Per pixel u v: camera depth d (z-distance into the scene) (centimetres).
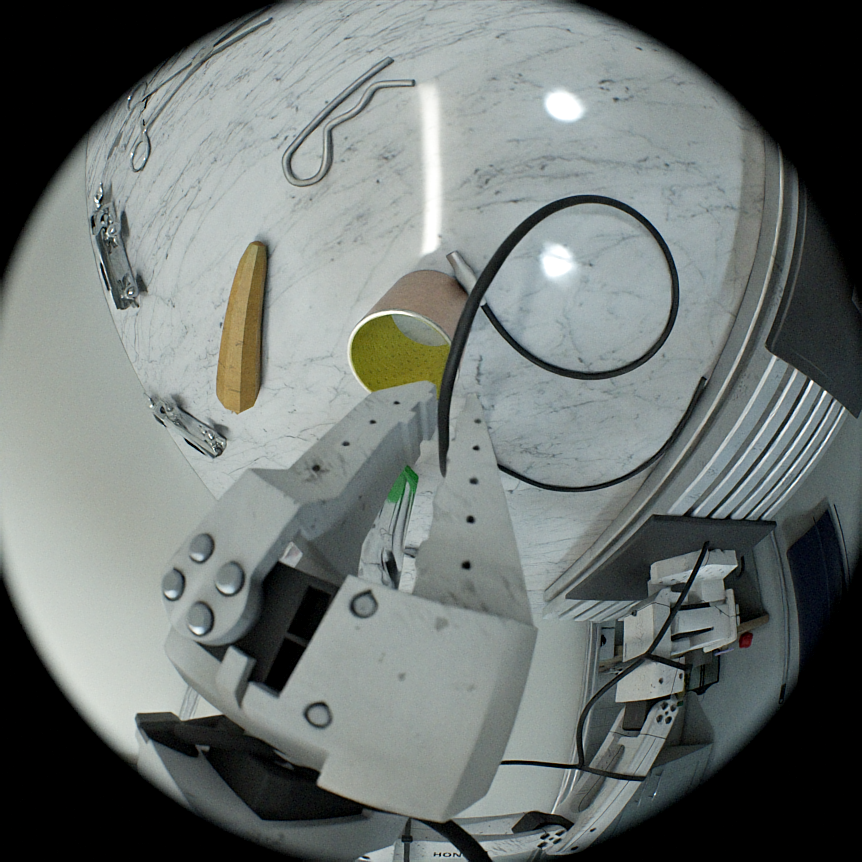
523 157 9.2
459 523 6.1
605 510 23.1
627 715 12.5
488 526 6.0
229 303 14.9
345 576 7.6
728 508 14.2
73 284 13.2
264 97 7.6
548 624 44.3
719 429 11.8
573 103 6.6
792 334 5.9
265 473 6.1
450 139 9.2
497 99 7.4
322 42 5.3
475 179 10.4
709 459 12.4
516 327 14.9
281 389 21.6
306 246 13.9
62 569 13.2
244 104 7.7
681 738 55.6
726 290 9.6
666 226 9.1
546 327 14.4
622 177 8.4
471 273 12.8
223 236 13.7
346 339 17.5
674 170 7.1
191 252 14.6
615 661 72.4
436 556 5.6
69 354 15.2
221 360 17.2
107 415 21.9
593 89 5.7
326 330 17.3
